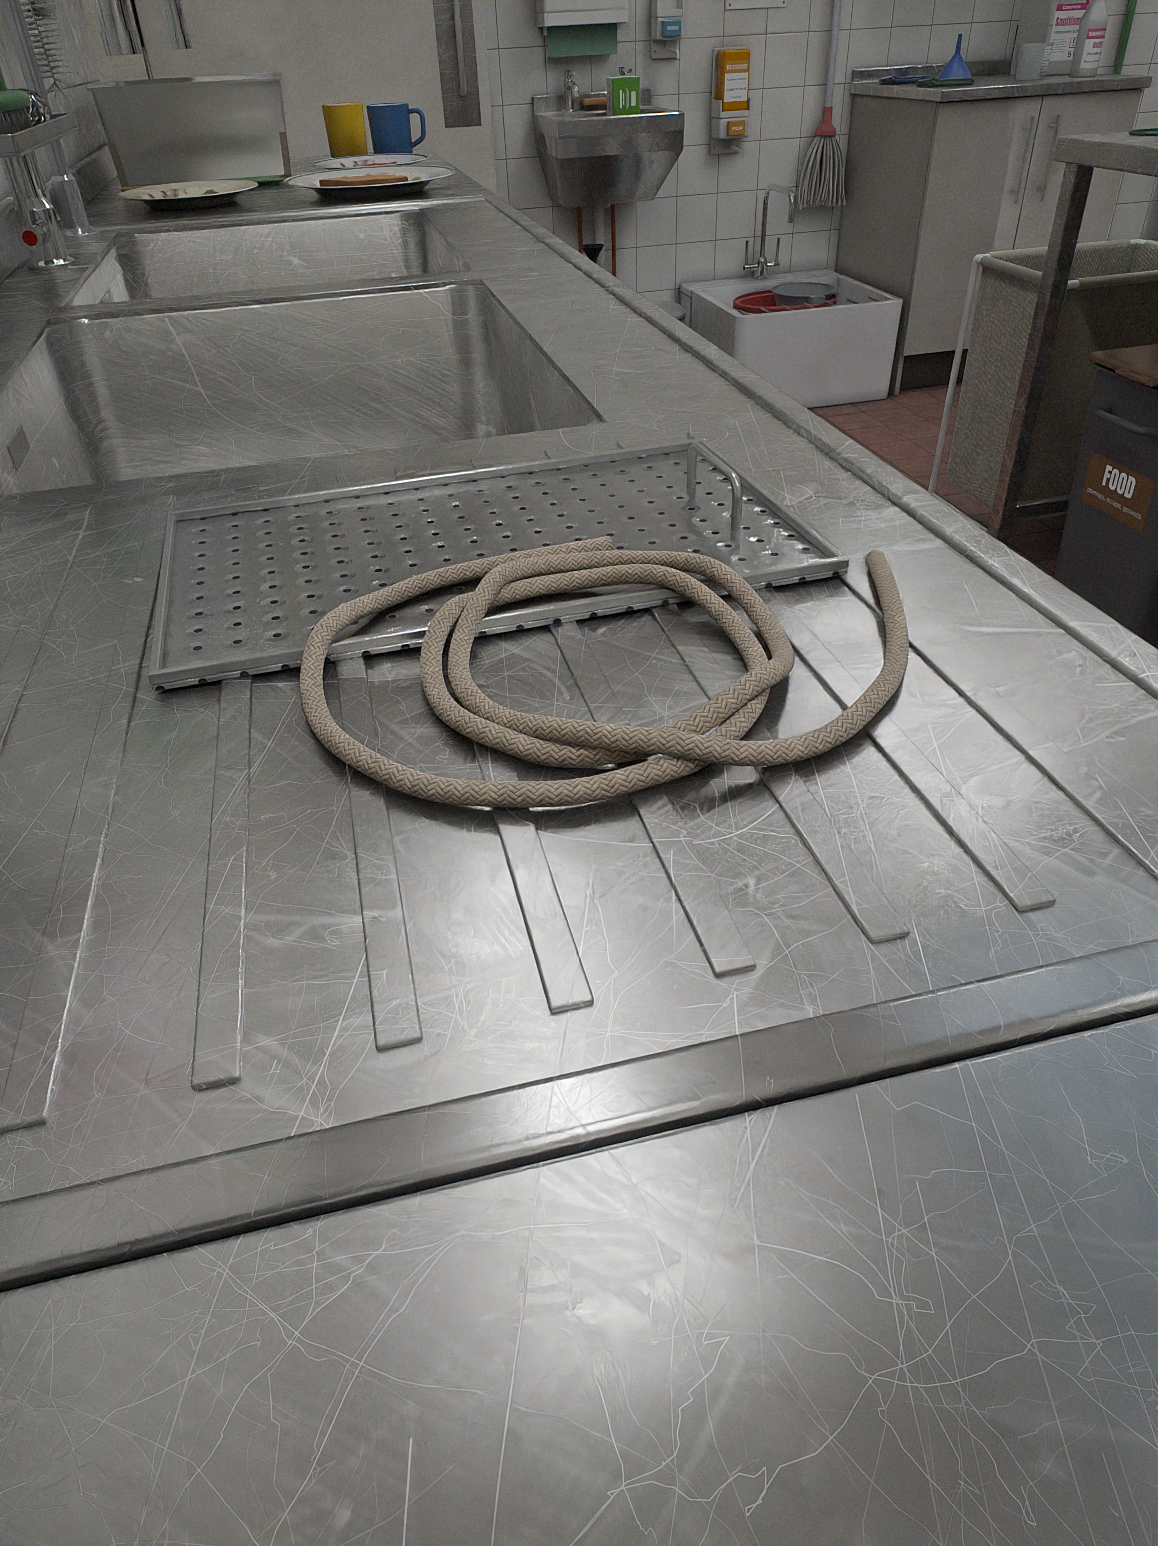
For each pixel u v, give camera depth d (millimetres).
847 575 454
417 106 3085
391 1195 224
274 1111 242
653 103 3386
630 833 319
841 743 349
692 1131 228
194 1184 223
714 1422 181
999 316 2303
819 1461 175
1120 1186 214
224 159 1803
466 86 3089
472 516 520
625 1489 173
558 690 390
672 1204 215
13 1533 172
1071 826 313
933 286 3370
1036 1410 180
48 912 301
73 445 971
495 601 430
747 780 339
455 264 1189
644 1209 214
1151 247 2353
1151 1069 237
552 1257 206
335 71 2982
